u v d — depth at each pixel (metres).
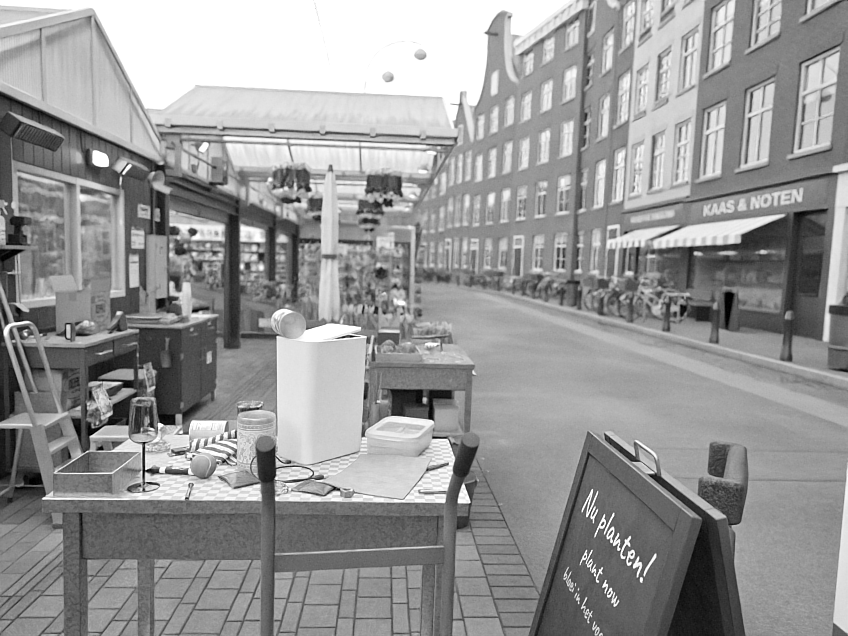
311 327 7.701
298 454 1.764
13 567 2.880
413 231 16.805
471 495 3.450
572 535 1.707
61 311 4.128
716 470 2.475
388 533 1.565
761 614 2.686
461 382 3.686
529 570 2.997
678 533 1.199
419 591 2.773
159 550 1.540
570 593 1.626
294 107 7.328
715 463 2.475
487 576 2.926
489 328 14.524
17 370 3.251
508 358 9.876
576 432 5.546
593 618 1.468
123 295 5.738
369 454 1.838
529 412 6.249
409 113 7.370
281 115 6.963
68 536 1.515
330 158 9.511
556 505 3.826
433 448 1.963
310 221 16.678
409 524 1.566
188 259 11.643
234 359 8.929
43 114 4.345
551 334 13.654
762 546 3.355
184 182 7.291
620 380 8.235
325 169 9.764
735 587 1.187
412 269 16.900
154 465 1.669
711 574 1.258
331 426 1.800
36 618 2.488
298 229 16.530
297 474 1.686
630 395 7.269
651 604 1.244
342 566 1.176
